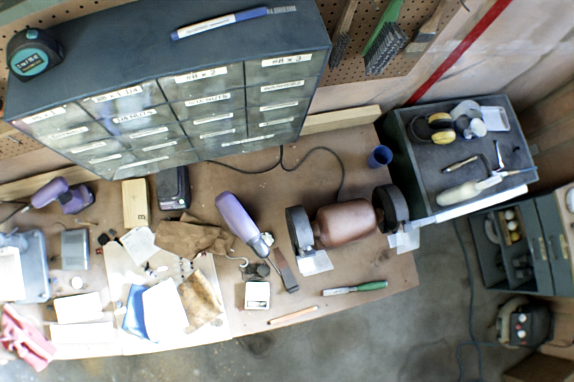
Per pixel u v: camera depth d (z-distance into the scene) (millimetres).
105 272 1015
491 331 1877
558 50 945
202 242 1034
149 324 956
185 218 1060
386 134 1310
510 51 934
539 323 1542
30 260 973
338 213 908
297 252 993
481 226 2001
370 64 689
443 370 1799
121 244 1033
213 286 1030
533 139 1800
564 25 759
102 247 1036
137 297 989
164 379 1704
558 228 1232
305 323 1850
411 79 1059
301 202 1120
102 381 1661
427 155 1166
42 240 1008
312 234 862
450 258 1998
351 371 1784
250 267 1055
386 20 582
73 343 940
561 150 1571
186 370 1731
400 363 1807
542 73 1166
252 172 1123
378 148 1114
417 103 1306
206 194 1107
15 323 928
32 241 991
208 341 982
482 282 1965
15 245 923
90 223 993
